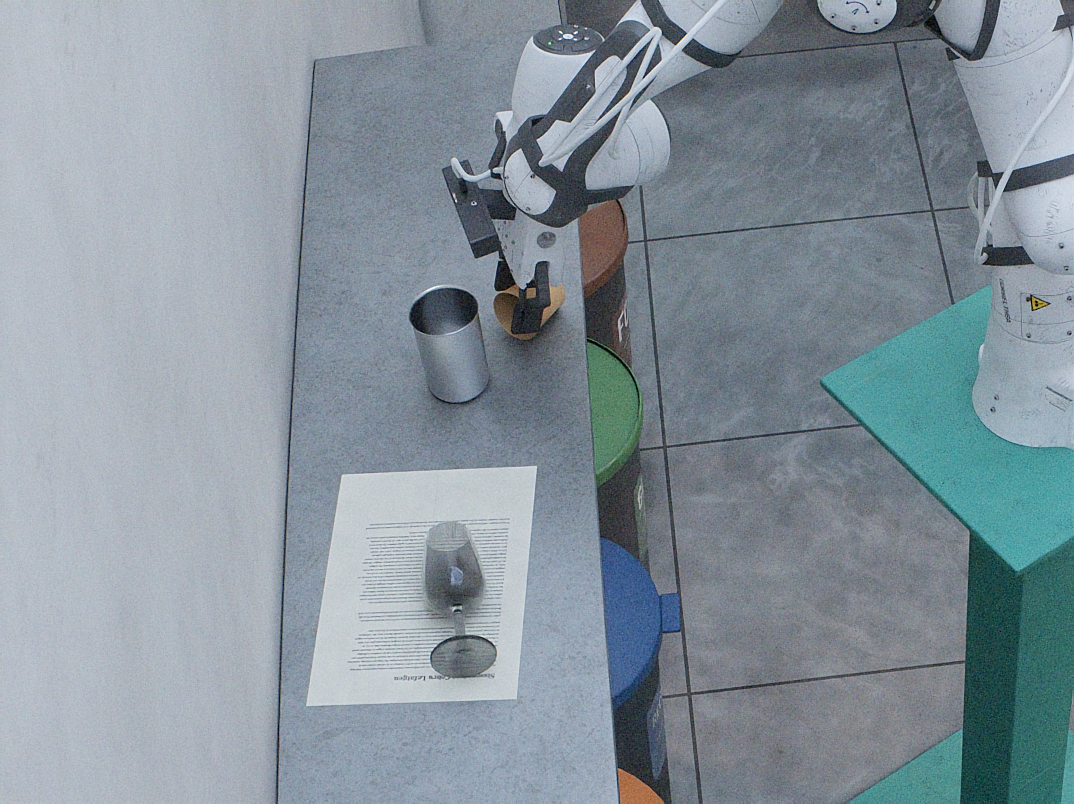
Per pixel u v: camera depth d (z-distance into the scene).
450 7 3.884
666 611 2.701
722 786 3.225
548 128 1.965
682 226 3.899
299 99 2.501
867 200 3.935
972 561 2.560
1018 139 1.934
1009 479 2.257
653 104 2.067
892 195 3.943
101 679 1.472
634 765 2.804
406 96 2.576
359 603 2.135
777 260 3.847
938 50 4.184
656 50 1.875
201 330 1.890
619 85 1.901
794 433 3.615
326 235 2.436
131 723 1.539
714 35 1.871
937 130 4.046
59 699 1.369
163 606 1.668
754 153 4.011
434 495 2.212
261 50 2.276
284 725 2.053
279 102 2.366
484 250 2.151
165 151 1.797
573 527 2.187
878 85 4.123
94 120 1.567
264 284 2.202
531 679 2.082
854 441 3.603
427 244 2.424
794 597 3.421
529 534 2.182
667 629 2.685
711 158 4.004
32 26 1.410
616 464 2.844
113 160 1.618
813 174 3.977
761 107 4.087
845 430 3.617
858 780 3.231
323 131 2.542
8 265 1.332
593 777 2.020
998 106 1.912
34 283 1.388
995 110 1.918
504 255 2.265
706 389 3.671
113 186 1.613
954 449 2.281
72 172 1.498
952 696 3.315
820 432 3.615
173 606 1.700
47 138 1.437
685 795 3.217
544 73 2.039
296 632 2.115
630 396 2.903
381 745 2.040
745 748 3.263
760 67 4.157
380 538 2.181
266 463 2.133
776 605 3.413
